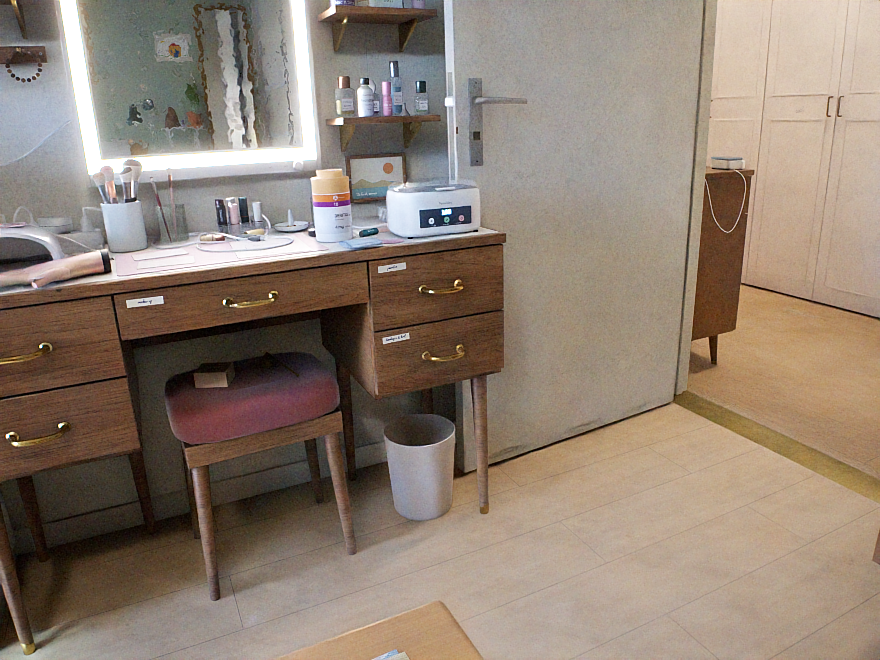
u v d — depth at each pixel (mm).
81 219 1383
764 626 1273
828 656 1188
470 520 1669
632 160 1904
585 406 2066
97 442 1158
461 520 1670
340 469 1475
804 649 1209
